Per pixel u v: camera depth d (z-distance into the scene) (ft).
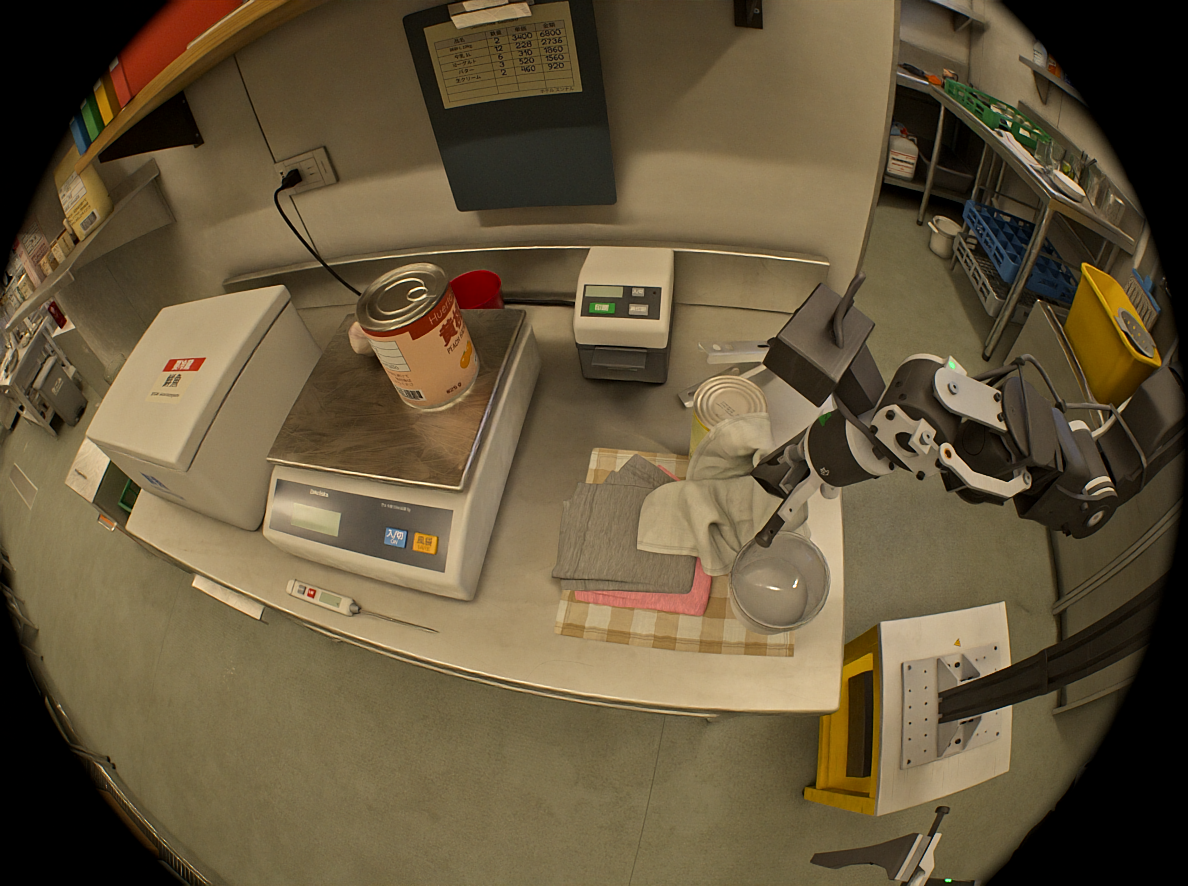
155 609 4.460
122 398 1.760
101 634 4.195
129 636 4.209
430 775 3.417
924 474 0.835
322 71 1.591
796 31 1.238
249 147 1.936
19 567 5.010
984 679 1.580
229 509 1.759
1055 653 1.110
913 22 5.209
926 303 5.869
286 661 4.084
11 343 6.576
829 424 1.053
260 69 1.523
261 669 4.029
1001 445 0.781
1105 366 2.636
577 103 1.615
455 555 1.533
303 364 2.181
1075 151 3.144
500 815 3.183
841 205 1.834
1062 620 3.061
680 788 3.196
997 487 0.713
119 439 1.574
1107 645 0.769
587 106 1.621
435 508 1.581
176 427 1.528
